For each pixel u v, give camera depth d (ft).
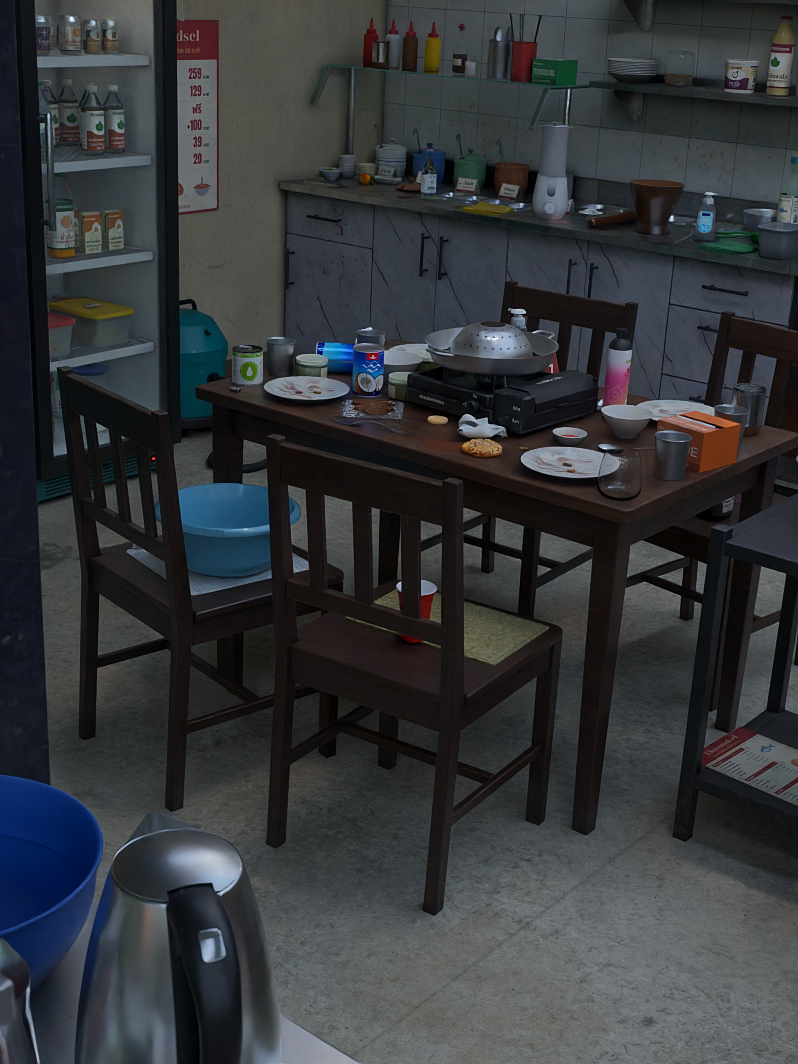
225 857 3.581
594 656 9.892
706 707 10.003
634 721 11.984
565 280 17.903
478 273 18.701
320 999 8.596
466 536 13.951
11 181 4.606
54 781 10.731
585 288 17.751
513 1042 8.321
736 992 8.819
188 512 10.999
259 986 3.598
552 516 9.880
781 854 10.242
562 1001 8.672
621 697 12.375
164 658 12.693
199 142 19.014
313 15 19.990
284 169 20.328
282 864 9.867
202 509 11.072
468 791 10.849
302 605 10.614
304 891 9.590
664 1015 8.594
